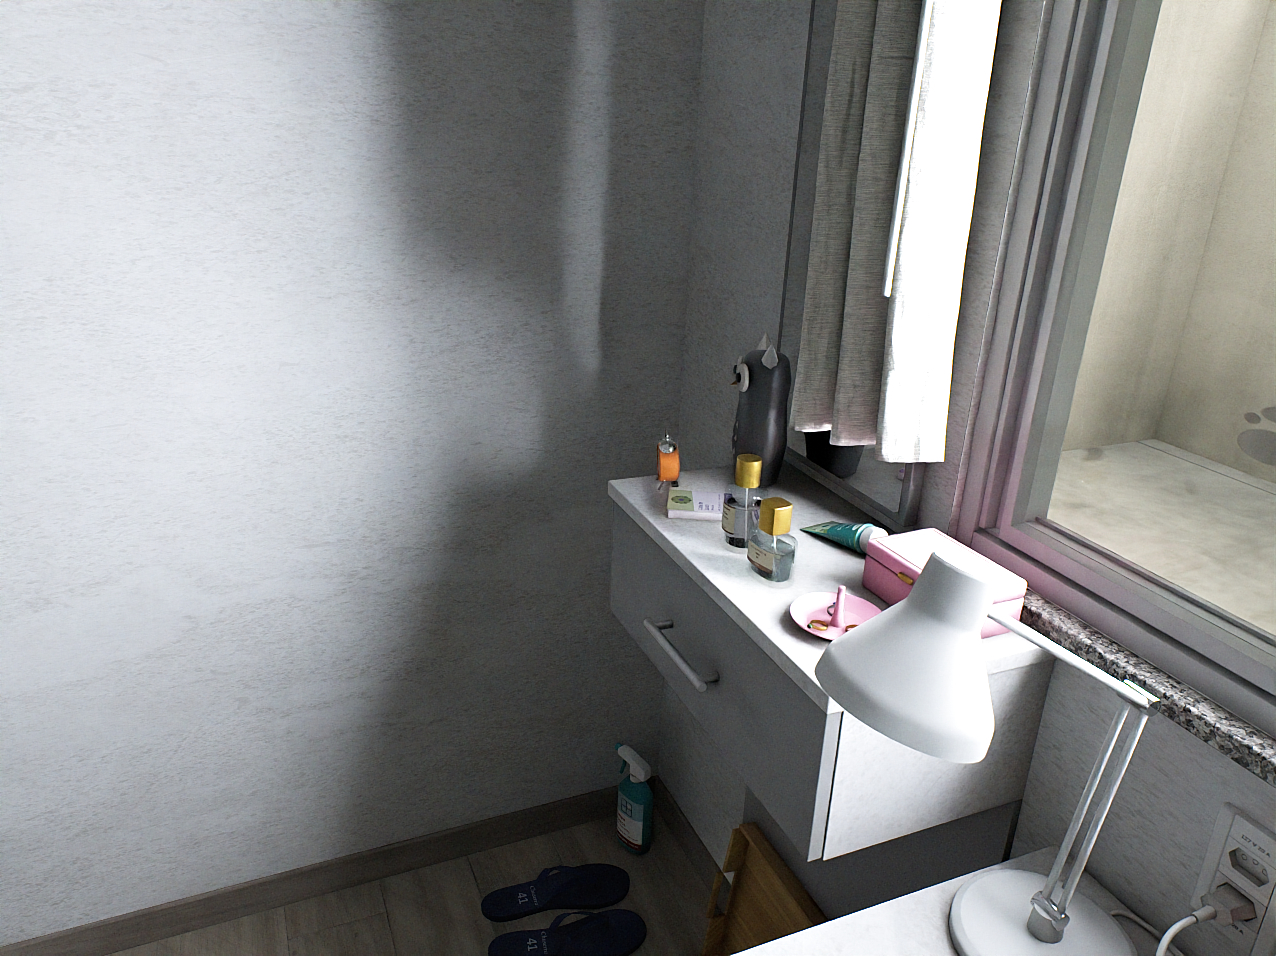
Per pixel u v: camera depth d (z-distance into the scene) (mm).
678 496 1322
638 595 1358
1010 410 1100
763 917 1680
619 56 1565
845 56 994
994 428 1115
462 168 1529
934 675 672
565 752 2036
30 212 1323
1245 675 871
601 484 1838
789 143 1408
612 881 1948
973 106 938
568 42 1526
